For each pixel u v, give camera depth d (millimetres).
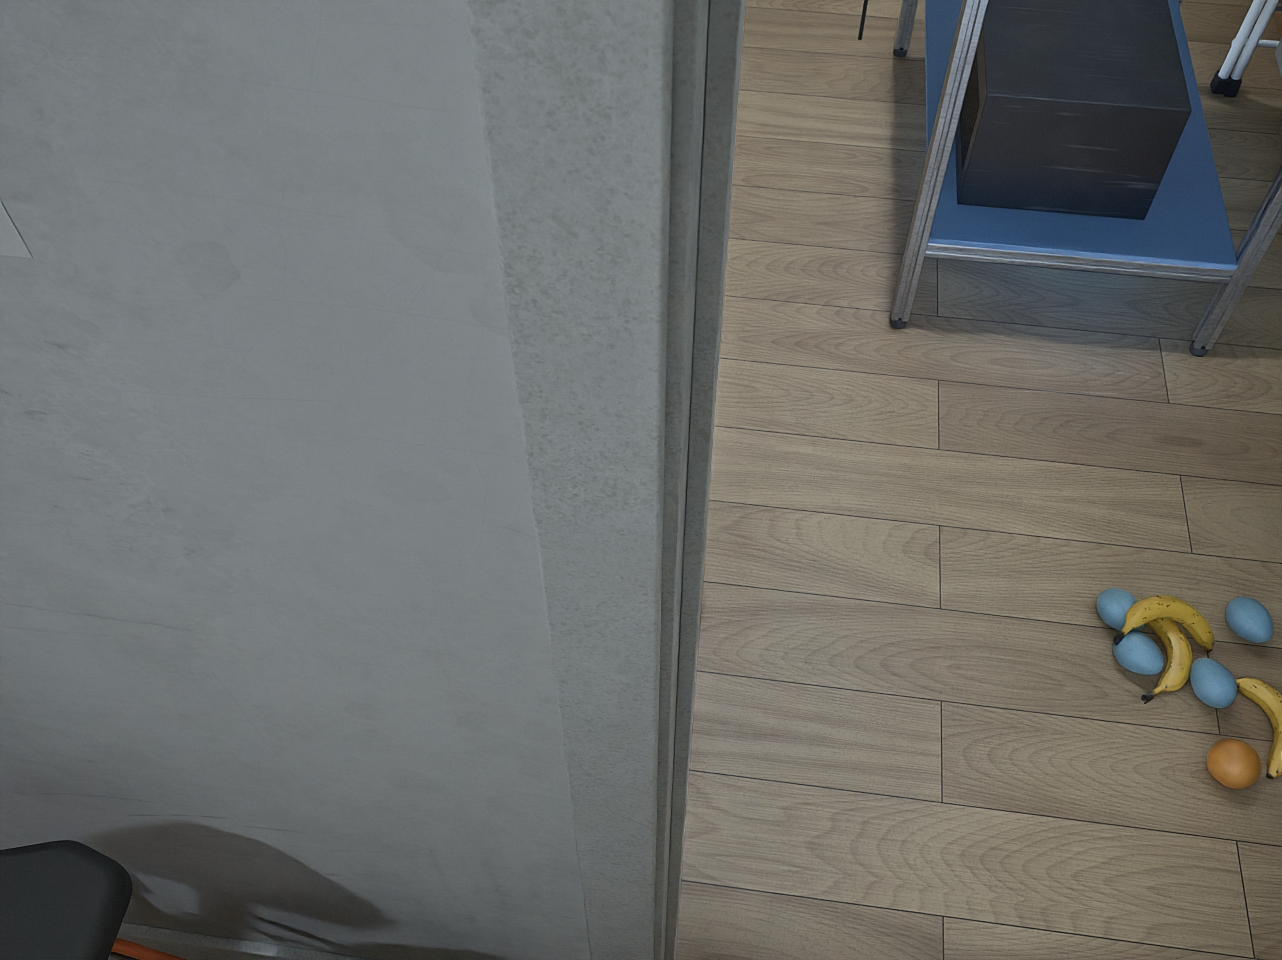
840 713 1821
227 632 835
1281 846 1701
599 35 402
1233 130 2628
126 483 698
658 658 754
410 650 819
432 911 1315
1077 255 2087
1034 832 1713
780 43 2817
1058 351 2250
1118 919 1642
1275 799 1741
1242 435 2133
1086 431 2138
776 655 1879
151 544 751
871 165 2561
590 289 498
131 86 466
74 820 1228
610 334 518
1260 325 2288
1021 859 1690
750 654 1880
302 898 1344
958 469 2090
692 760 1777
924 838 1708
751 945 1622
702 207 530
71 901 1022
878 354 2246
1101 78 1988
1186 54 2411
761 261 2391
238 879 1318
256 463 663
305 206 504
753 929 1635
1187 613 1844
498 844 1111
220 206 511
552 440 584
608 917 1191
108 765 1083
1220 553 1988
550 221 471
